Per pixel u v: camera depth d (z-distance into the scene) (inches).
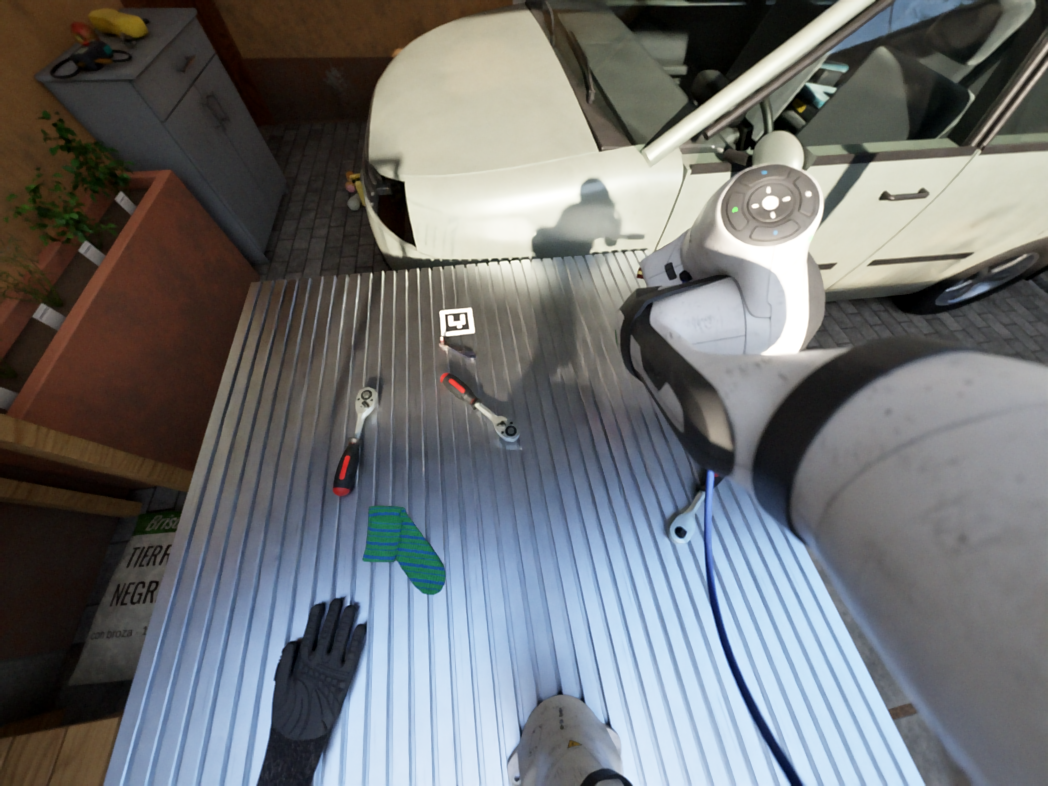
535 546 27.12
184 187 57.32
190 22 60.11
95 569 46.99
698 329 12.29
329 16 90.27
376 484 28.91
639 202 40.61
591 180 38.41
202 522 26.41
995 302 83.29
